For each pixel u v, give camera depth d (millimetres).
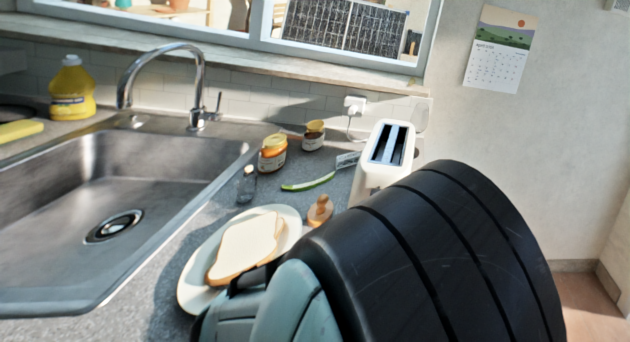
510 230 57
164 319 363
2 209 512
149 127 701
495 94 1021
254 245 458
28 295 353
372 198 60
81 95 663
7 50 666
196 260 428
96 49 682
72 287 371
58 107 645
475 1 918
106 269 497
